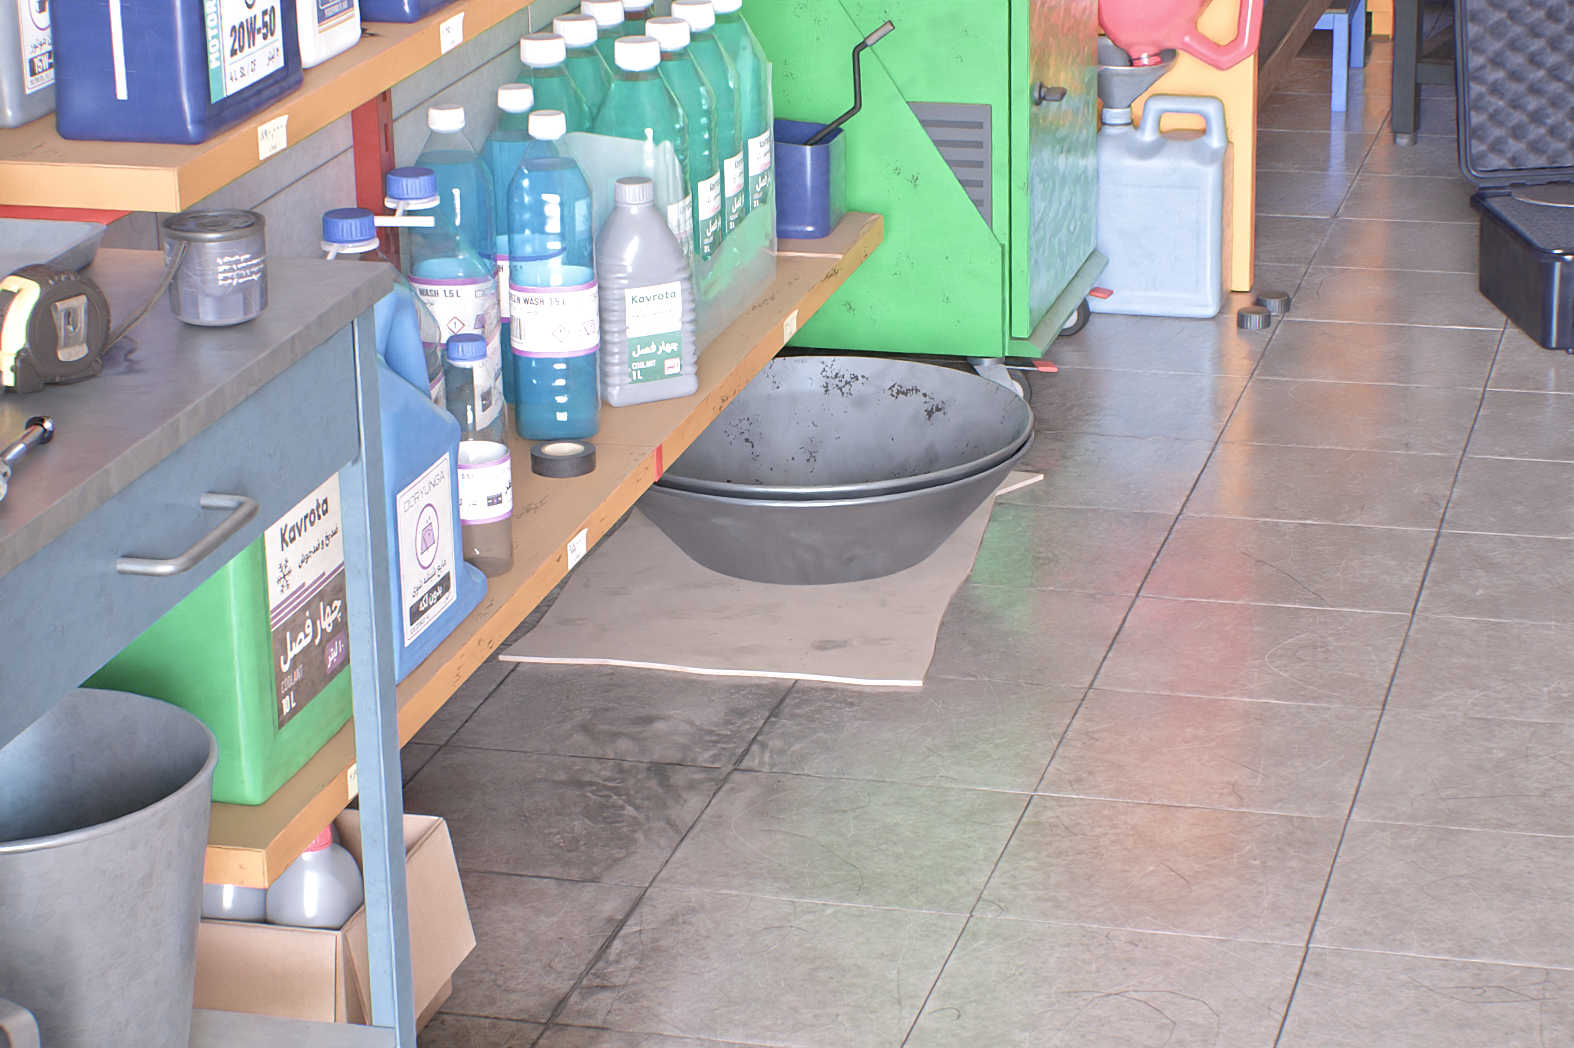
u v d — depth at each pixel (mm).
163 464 2238
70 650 2132
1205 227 5134
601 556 4278
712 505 4048
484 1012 3196
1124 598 4129
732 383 3964
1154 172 5127
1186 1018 3157
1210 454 4611
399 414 3080
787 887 3424
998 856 3480
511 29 4108
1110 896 3391
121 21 2683
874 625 4047
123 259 2566
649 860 3487
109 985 2462
